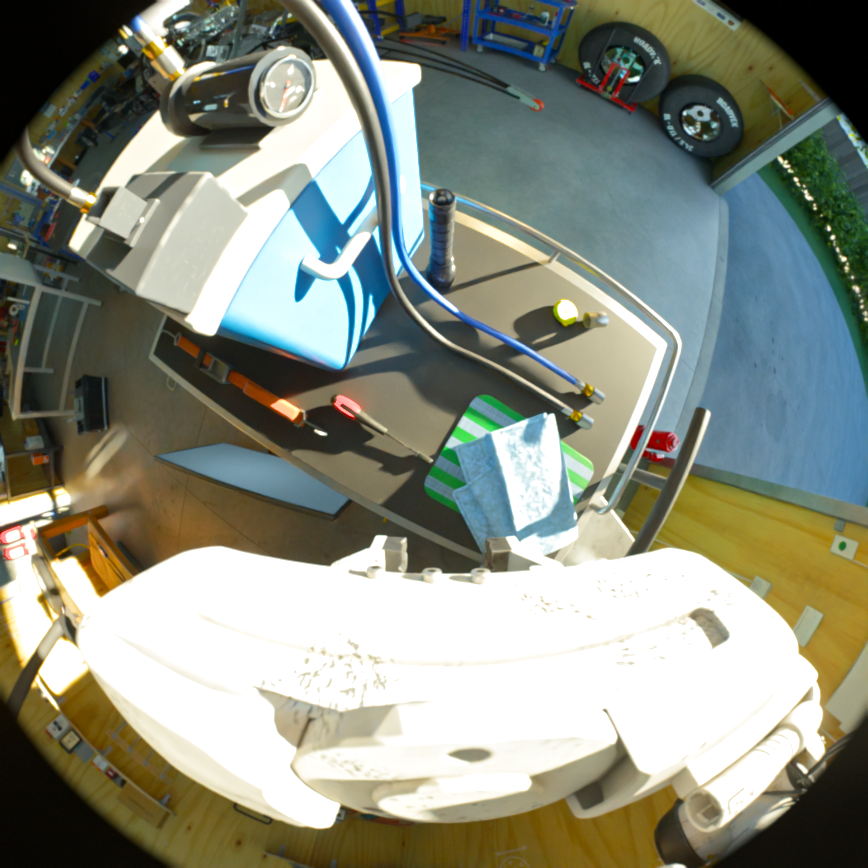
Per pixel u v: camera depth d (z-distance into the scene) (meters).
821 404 1.455
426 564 1.524
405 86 0.145
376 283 0.415
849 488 1.580
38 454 1.105
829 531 0.306
